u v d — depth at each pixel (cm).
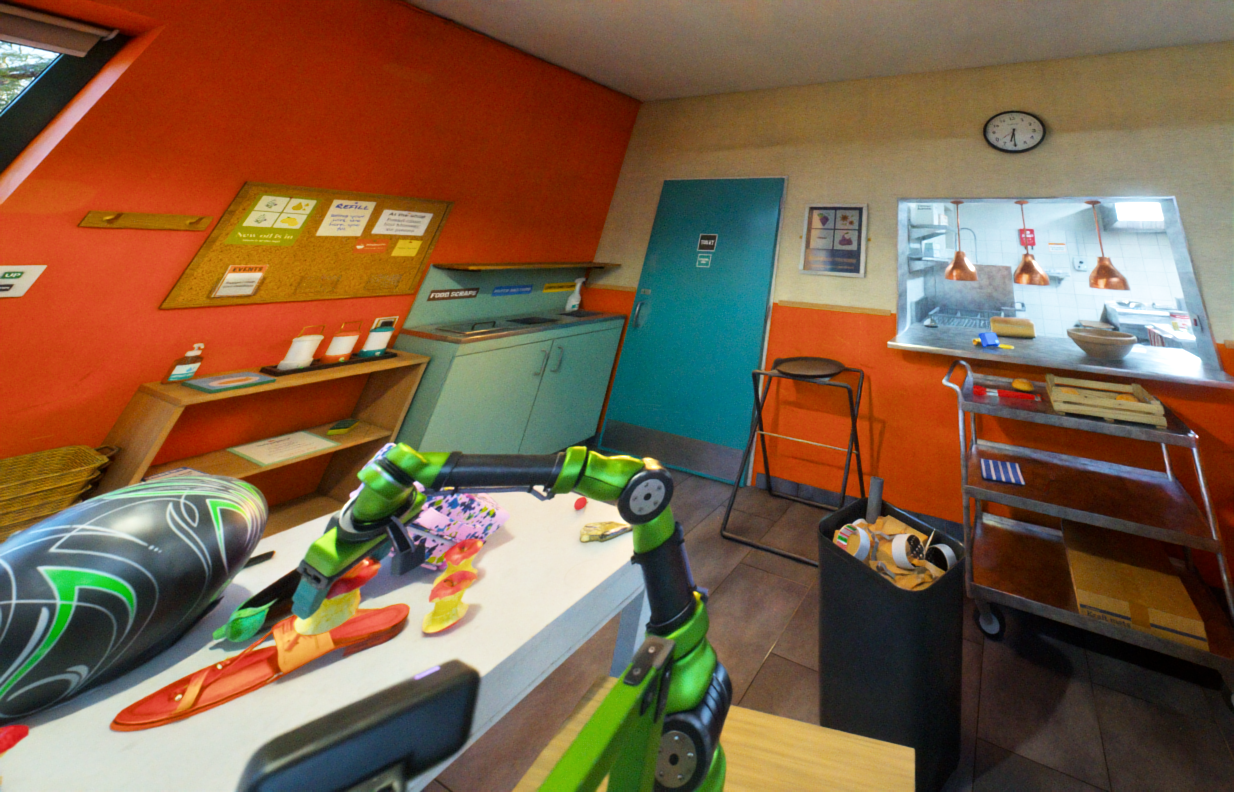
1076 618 133.4
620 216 332.5
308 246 191.7
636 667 40.1
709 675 54.8
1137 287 516.5
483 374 207.8
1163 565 149.0
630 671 39.7
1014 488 158.5
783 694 119.5
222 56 176.0
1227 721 117.2
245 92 180.6
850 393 194.8
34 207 139.1
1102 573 143.9
